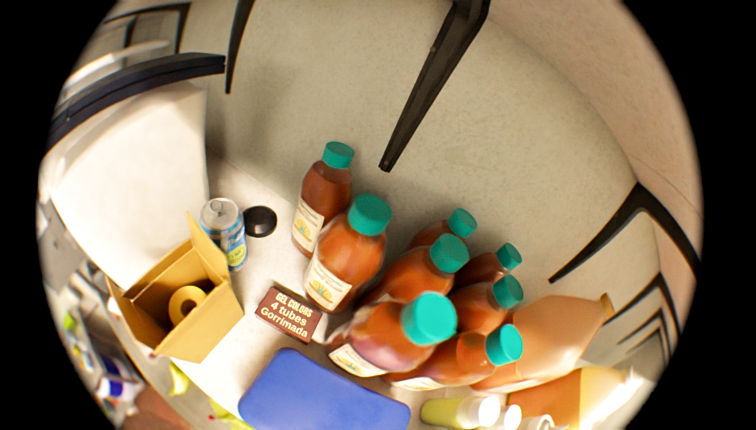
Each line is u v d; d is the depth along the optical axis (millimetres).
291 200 437
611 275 214
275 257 335
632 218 137
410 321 128
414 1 156
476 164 256
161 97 106
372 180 334
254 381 152
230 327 212
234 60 280
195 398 384
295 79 277
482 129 227
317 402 159
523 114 192
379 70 232
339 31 212
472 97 210
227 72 292
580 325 154
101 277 316
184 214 212
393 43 204
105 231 83
